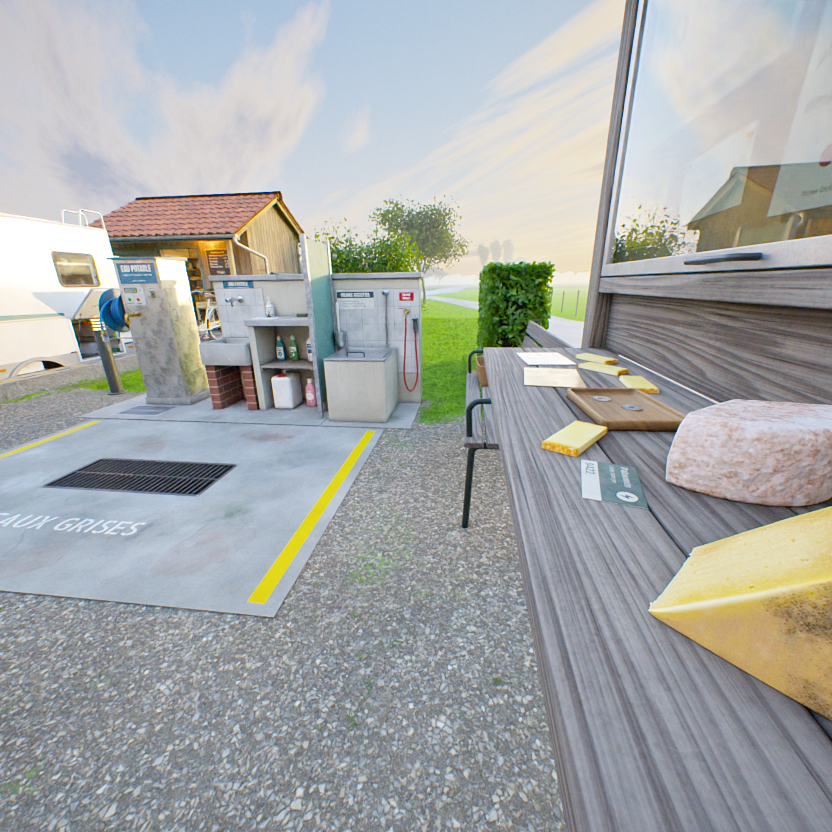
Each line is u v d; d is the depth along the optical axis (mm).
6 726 1017
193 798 866
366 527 1803
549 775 894
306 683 1105
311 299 2962
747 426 329
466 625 1281
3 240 4900
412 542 1694
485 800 853
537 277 3011
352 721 1008
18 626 1313
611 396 647
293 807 847
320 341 3190
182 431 3025
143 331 3510
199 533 1773
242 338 3654
